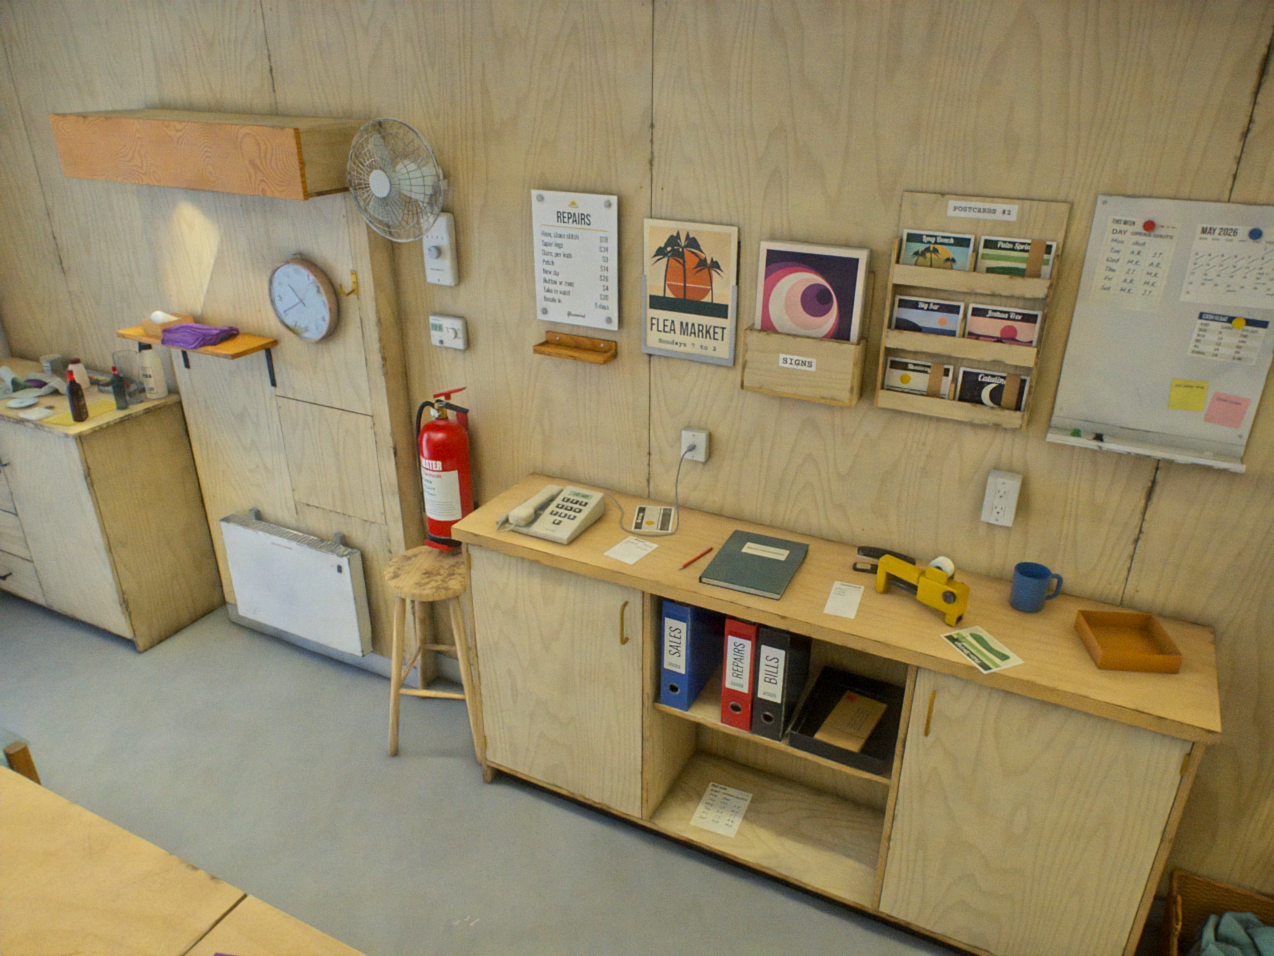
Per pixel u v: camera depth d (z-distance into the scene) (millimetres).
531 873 2568
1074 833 2006
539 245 2460
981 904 2193
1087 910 2067
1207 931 2139
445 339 2729
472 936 2386
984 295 2018
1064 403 2031
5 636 3571
